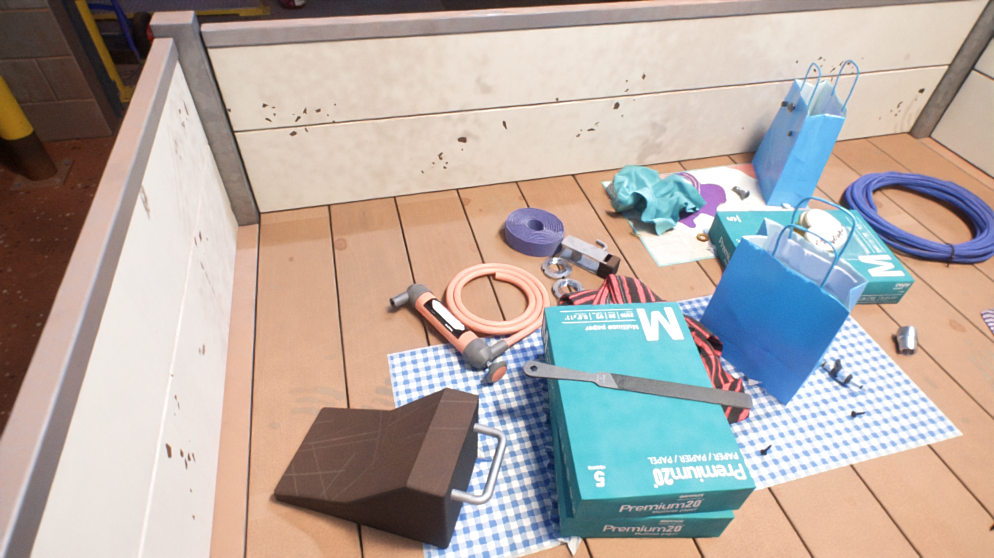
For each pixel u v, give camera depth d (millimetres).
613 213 1245
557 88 1172
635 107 1257
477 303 1033
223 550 712
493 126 1192
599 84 1192
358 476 723
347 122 1101
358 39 999
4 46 2446
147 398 595
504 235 1174
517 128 1211
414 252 1124
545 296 1034
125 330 569
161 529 579
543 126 1225
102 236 556
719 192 1319
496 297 1054
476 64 1089
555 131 1243
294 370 910
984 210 1240
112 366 531
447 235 1166
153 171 720
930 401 924
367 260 1101
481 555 720
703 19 1156
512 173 1288
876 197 1336
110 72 2989
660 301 978
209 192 971
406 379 906
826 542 754
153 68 814
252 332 961
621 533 735
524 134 1226
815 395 921
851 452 850
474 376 916
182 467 659
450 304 993
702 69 1237
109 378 521
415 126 1143
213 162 1032
